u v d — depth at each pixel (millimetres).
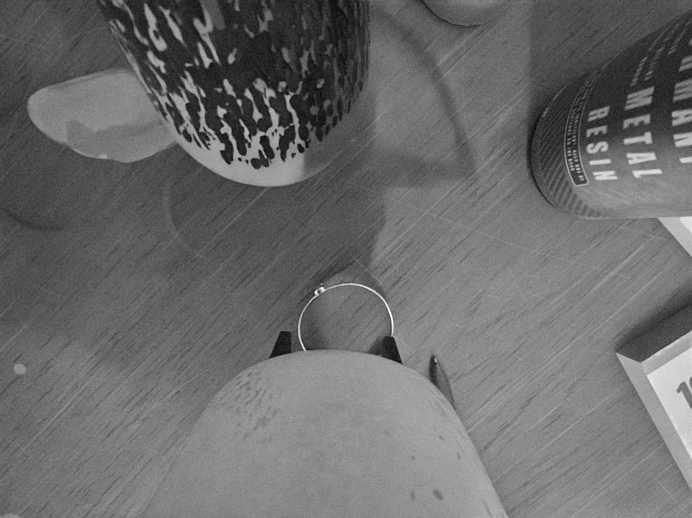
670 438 148
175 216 123
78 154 117
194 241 125
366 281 132
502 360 142
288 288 130
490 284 135
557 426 150
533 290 137
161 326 130
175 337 131
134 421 137
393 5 114
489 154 125
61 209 120
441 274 133
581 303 139
